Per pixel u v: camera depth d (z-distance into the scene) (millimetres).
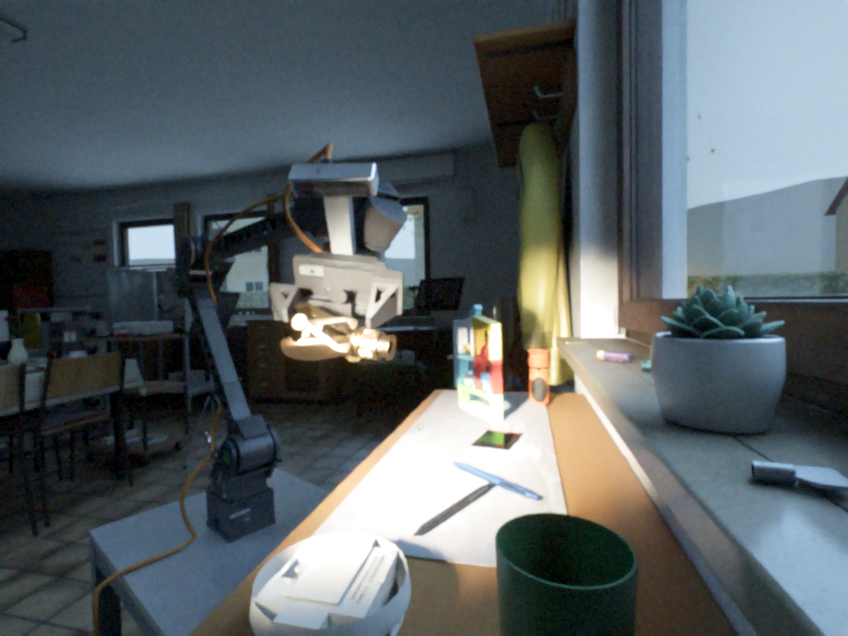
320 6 2293
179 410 4421
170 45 2603
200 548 730
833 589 138
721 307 304
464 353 899
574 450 645
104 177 5151
